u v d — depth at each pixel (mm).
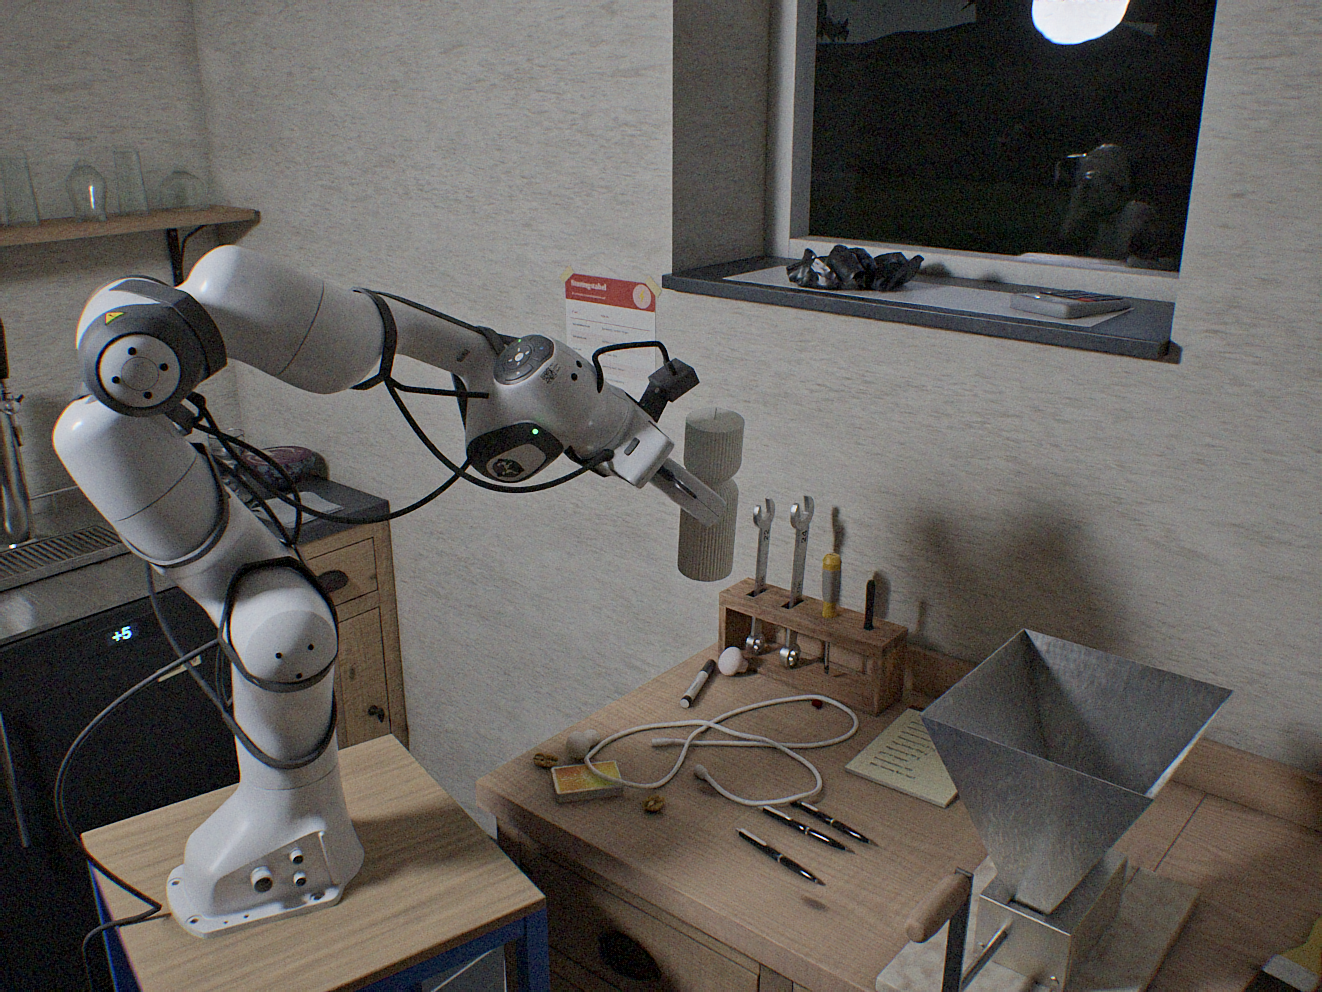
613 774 1576
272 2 2431
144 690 2218
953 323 1602
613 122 1930
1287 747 1487
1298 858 1419
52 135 2455
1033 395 1586
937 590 1765
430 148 2234
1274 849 1436
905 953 1246
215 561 1202
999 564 1686
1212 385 1432
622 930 1495
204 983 1212
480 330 1335
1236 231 1369
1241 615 1482
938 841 1458
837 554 1769
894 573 1807
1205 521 1481
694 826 1490
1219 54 1331
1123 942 1258
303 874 1321
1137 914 1300
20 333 2494
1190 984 1222
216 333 1087
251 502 2611
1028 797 1119
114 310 1047
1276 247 1346
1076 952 1193
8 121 2382
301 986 1209
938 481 1715
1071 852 1120
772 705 1777
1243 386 1409
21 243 2266
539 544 2332
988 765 1132
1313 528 1399
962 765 1156
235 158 2668
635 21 1848
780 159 2045
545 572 2342
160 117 2624
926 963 1231
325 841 1323
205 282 1103
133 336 1032
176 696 2275
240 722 1281
